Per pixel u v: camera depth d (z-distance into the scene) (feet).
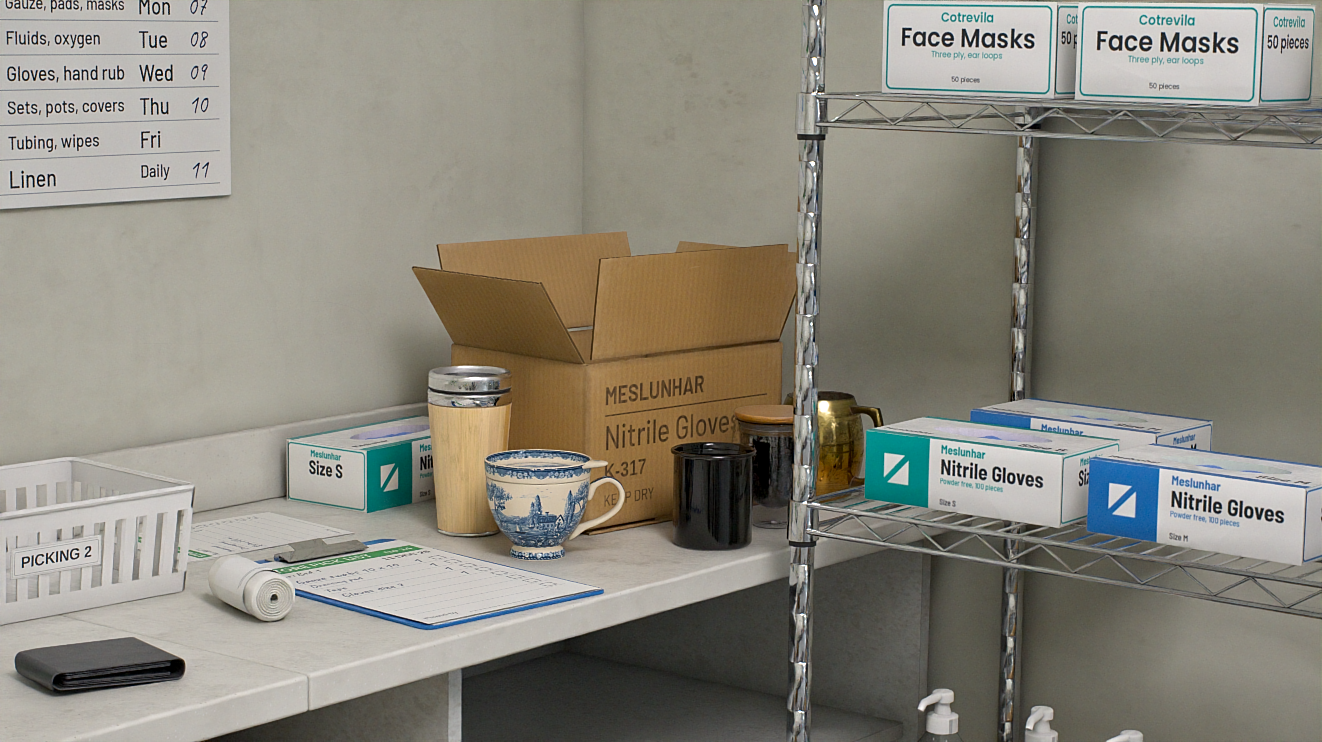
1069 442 8.133
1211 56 7.468
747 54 10.058
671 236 10.388
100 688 6.717
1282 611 7.292
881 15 9.653
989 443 8.092
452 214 10.046
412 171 9.845
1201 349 8.975
